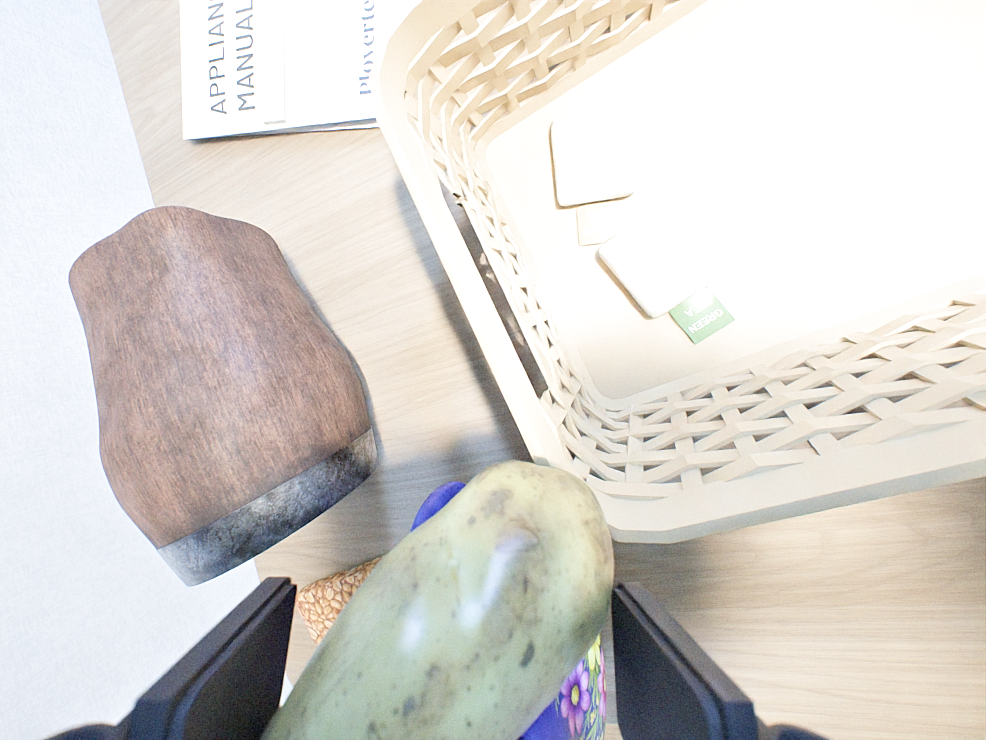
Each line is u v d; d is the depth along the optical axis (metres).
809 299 0.185
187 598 0.446
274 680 0.079
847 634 0.191
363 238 0.269
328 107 0.259
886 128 0.172
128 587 0.402
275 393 0.178
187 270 0.184
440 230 0.141
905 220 0.172
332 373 0.208
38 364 0.390
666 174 0.202
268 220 0.295
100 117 0.516
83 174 0.477
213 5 0.284
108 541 0.398
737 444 0.143
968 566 0.174
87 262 0.181
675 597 0.216
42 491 0.367
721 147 0.193
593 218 0.213
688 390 0.197
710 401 0.178
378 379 0.272
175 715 0.053
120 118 0.540
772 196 0.187
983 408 0.111
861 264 0.178
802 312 0.186
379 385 0.272
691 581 0.213
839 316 0.182
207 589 0.467
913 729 0.185
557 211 0.221
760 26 0.184
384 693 0.063
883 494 0.104
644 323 0.210
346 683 0.064
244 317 0.187
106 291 0.178
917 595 0.181
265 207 0.296
